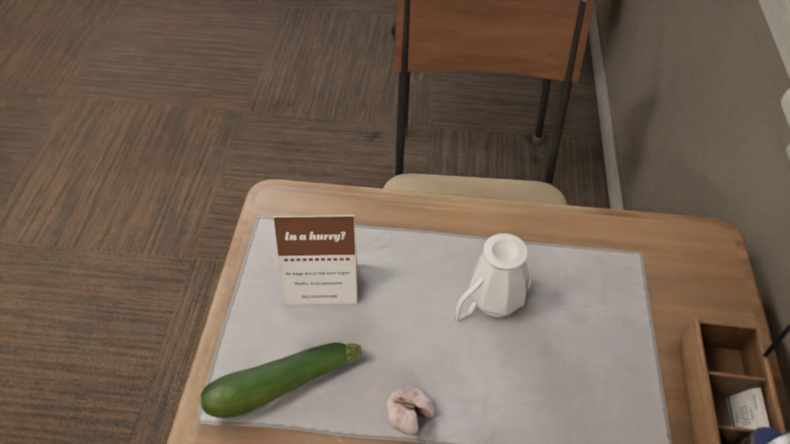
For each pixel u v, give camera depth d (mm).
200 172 2142
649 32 1865
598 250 1029
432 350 917
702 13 1485
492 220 1062
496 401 873
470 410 865
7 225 1995
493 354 915
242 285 975
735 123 1268
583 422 858
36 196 2066
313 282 932
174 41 2555
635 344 929
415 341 925
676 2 1664
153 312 1821
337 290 942
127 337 1773
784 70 1103
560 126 1457
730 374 842
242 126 2276
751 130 1200
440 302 965
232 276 987
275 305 957
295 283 931
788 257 1038
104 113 2301
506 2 1329
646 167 1782
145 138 2231
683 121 1541
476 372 898
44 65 2452
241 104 2344
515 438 843
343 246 896
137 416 1640
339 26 2634
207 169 2150
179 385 1692
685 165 1504
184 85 2400
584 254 1023
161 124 2274
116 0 2712
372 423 852
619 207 1978
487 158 2206
